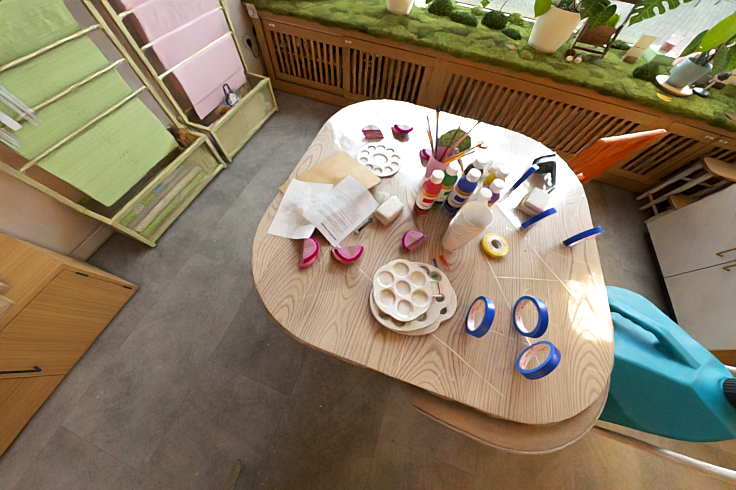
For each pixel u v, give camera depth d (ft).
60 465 2.883
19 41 2.594
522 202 2.414
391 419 3.412
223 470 3.004
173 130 4.942
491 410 1.557
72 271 3.086
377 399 3.525
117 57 3.792
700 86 4.983
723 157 5.211
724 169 4.585
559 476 3.184
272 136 6.285
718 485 3.192
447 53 5.031
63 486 2.789
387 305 1.798
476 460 3.230
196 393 3.402
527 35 5.531
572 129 5.462
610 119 5.264
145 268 4.276
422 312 1.769
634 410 2.149
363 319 1.801
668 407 2.021
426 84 5.724
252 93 5.629
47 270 2.874
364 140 2.834
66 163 3.345
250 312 4.028
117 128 3.805
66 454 2.943
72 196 3.819
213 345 3.735
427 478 3.104
